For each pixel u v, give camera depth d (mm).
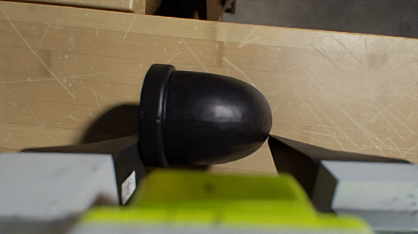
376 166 72
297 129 176
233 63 174
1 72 177
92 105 177
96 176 65
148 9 657
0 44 176
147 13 658
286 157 105
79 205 57
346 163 73
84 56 175
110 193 75
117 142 98
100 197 68
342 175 67
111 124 178
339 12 1092
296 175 93
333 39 172
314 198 78
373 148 176
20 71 177
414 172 69
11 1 178
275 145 122
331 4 1090
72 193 56
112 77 176
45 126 179
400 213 66
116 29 174
